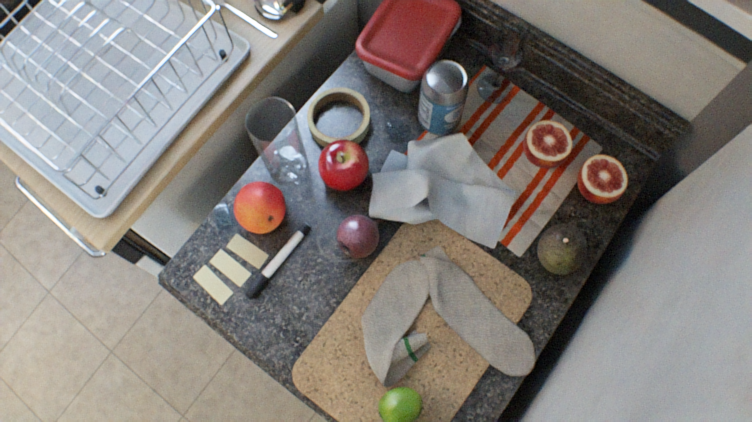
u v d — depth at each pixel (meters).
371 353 0.742
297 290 0.789
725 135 0.757
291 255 0.805
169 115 0.873
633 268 0.719
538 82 0.896
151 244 0.985
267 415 1.594
